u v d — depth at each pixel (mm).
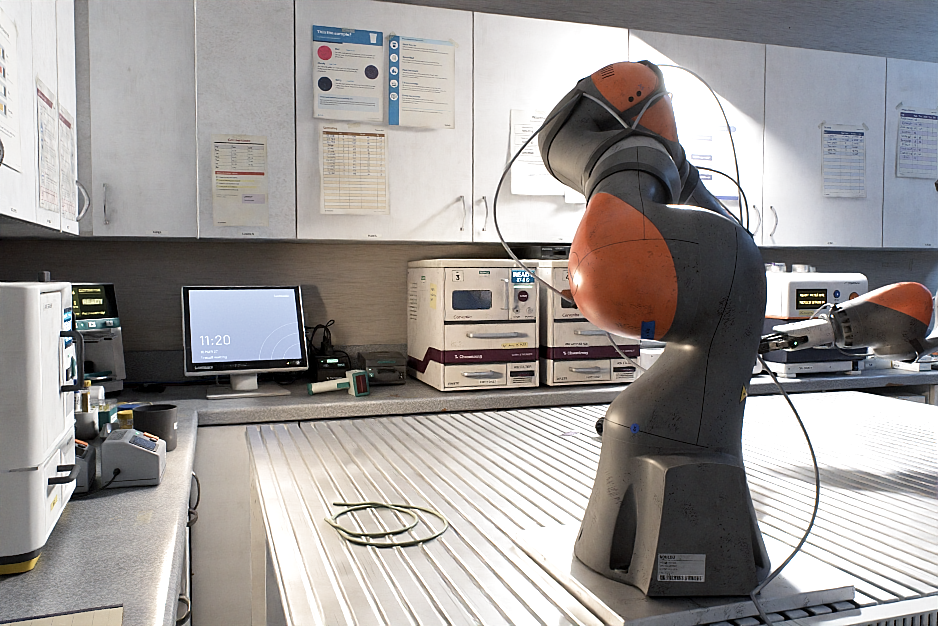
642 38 2716
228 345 2242
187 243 2587
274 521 1190
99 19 2185
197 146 2278
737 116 2850
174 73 2251
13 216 1461
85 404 1668
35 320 916
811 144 2957
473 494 1337
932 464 1553
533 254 2543
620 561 937
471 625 840
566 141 1224
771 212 2914
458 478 1441
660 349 2552
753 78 2864
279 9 2334
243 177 2322
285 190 2362
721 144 2832
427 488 1374
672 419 917
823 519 1212
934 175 3143
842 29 3378
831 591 894
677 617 830
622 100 1225
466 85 2525
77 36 2187
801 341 1661
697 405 916
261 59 2324
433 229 2511
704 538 862
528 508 1258
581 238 963
